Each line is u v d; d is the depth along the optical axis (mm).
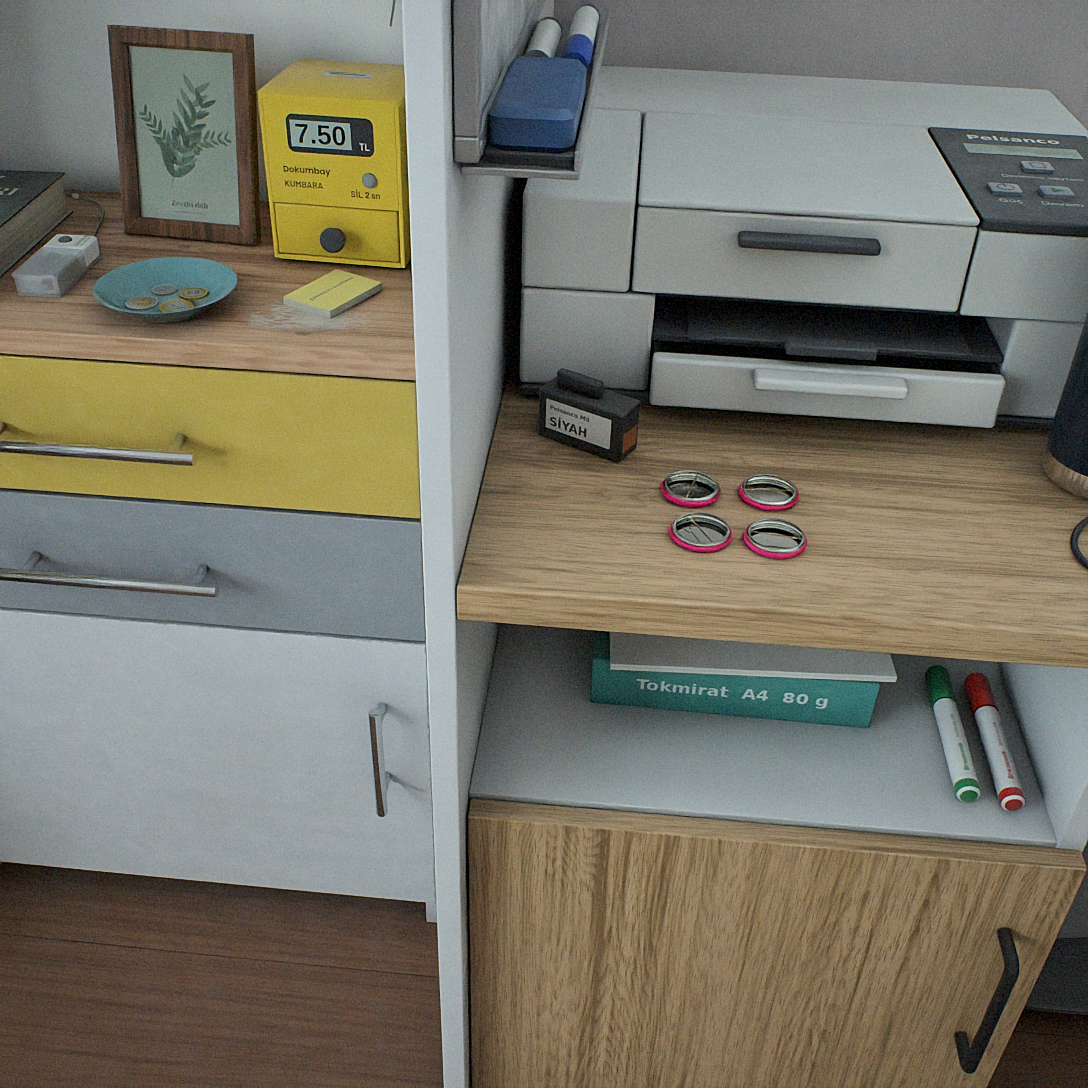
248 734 1191
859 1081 964
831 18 1064
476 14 510
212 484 1015
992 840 814
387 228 1032
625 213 763
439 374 594
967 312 780
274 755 1206
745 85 984
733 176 796
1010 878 805
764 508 740
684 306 849
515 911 874
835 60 1084
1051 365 797
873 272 770
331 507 1018
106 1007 1276
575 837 820
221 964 1323
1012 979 814
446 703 726
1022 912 824
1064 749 810
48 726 1212
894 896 826
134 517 1044
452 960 880
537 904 867
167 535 1052
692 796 834
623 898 854
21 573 1048
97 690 1174
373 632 1097
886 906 833
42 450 964
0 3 1101
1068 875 798
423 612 1077
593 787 839
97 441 1000
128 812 1280
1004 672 943
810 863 814
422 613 1078
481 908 876
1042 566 703
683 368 799
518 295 931
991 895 817
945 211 753
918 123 910
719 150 841
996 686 936
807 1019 920
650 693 896
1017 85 1082
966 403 795
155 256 1069
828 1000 903
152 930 1356
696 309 836
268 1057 1235
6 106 1158
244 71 1025
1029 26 1052
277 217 1040
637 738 879
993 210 757
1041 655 663
